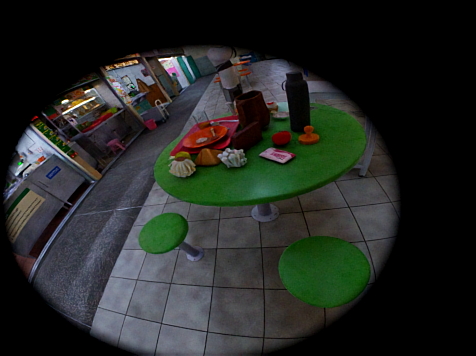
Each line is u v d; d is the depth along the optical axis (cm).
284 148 56.8
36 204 215.1
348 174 121.4
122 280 128.2
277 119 73.7
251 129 59.3
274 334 72.3
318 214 109.5
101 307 116.3
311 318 71.4
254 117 64.0
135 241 154.1
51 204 235.5
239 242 116.8
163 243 84.4
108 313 110.8
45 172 231.9
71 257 172.2
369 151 94.8
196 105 439.1
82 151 296.3
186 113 410.5
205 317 90.0
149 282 119.0
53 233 226.2
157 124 433.3
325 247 56.2
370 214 94.9
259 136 63.7
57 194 246.1
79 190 303.8
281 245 104.7
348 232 93.8
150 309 104.0
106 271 140.6
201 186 58.3
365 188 107.9
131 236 160.8
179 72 815.3
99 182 290.7
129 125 449.7
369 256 79.8
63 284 147.4
